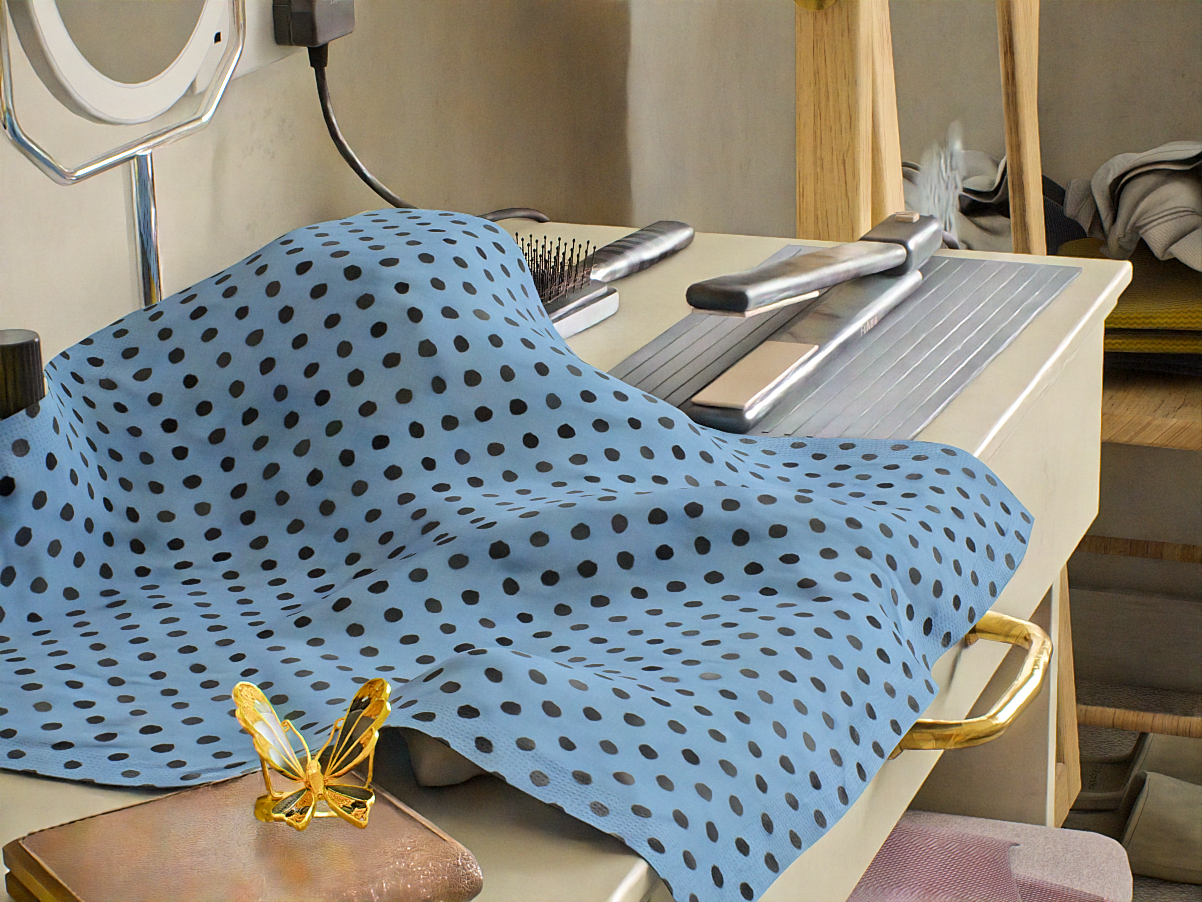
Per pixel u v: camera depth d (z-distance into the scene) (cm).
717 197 230.2
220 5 130.3
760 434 124.2
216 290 118.5
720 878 89.5
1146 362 236.2
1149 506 286.4
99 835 85.2
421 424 113.1
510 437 113.7
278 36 151.0
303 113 161.7
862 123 168.7
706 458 115.9
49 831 85.6
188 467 114.6
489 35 185.0
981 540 116.4
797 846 93.9
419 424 113.1
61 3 117.9
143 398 116.3
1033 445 138.1
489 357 114.7
